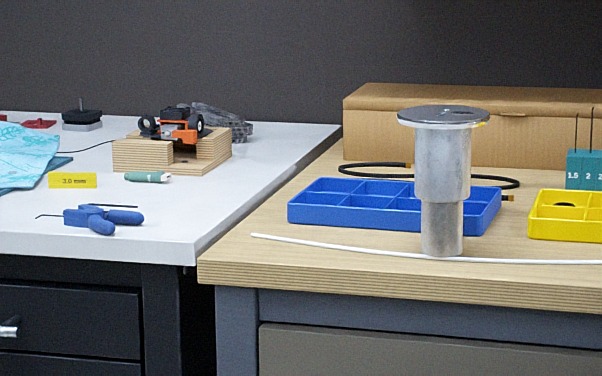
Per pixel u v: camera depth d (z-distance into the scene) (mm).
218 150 1613
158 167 1574
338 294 1238
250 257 1243
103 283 1379
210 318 1577
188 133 1567
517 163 1578
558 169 1567
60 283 1400
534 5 1757
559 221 1275
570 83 1768
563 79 1769
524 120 1564
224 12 1875
